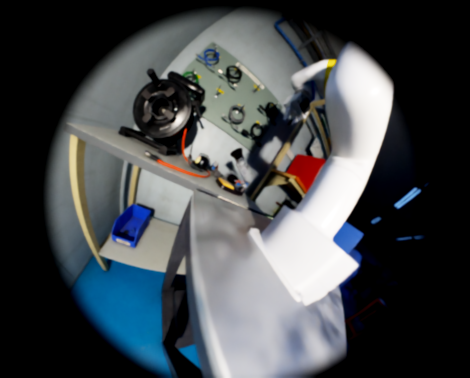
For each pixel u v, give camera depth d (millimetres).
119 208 487
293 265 87
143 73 161
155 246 455
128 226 410
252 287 65
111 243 267
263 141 674
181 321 186
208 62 281
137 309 212
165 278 249
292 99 205
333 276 56
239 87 417
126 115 242
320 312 52
